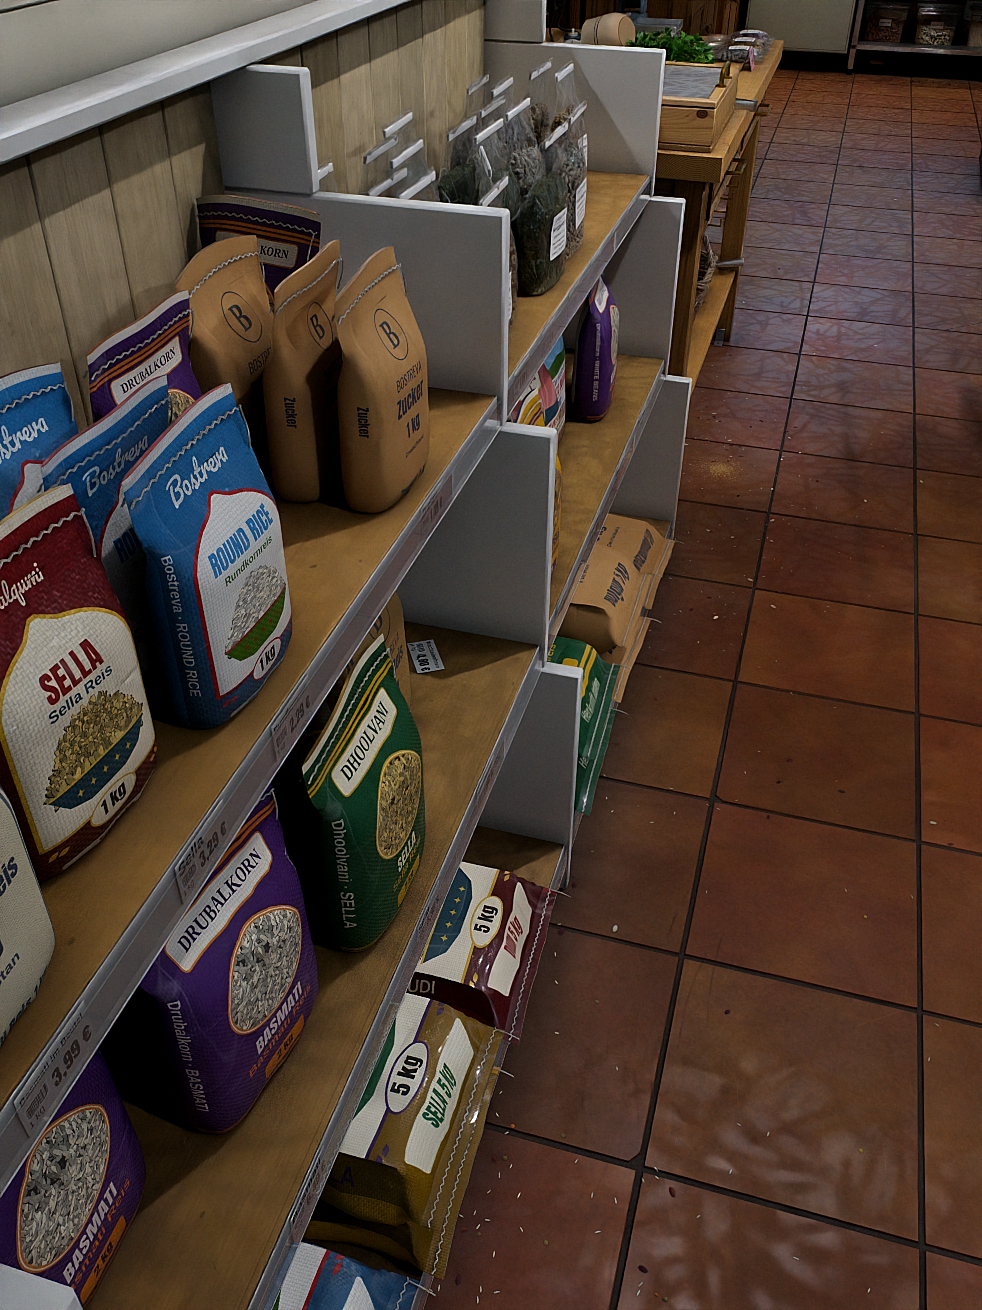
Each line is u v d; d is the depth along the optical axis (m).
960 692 2.128
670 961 1.630
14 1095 0.587
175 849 0.723
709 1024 1.547
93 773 0.696
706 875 1.761
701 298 2.917
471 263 1.193
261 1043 0.918
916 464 2.860
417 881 1.147
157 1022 0.839
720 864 1.780
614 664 1.822
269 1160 0.911
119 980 0.673
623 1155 1.397
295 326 0.992
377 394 0.989
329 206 1.200
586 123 2.007
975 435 2.991
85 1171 0.778
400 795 1.041
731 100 2.257
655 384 2.156
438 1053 1.202
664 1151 1.401
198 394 0.973
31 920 0.611
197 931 0.845
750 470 2.826
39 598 0.655
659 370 2.177
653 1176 1.376
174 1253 0.853
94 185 1.009
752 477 2.797
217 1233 0.865
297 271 0.973
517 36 1.956
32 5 0.927
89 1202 0.789
